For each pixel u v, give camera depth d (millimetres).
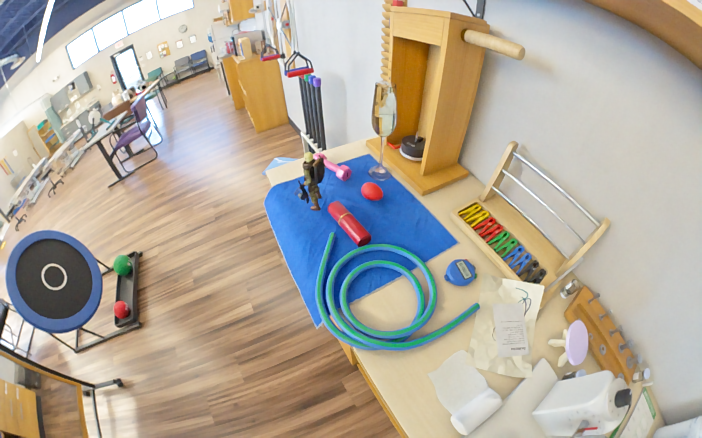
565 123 355
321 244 531
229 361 1062
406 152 683
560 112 354
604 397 140
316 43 1233
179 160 2382
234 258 1495
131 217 1794
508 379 321
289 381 1016
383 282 469
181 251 1531
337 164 724
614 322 331
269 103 2426
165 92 5375
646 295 241
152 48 4710
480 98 539
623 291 306
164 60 5272
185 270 1427
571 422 175
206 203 1856
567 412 186
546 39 291
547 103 374
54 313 657
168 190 2018
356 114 1211
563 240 461
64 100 3351
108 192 2129
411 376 350
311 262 500
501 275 464
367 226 562
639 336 251
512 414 266
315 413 913
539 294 390
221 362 1054
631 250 278
